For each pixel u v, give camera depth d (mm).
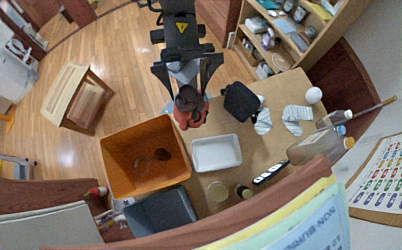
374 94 541
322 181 114
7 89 1210
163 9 179
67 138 1472
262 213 120
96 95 1433
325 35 568
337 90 876
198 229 118
